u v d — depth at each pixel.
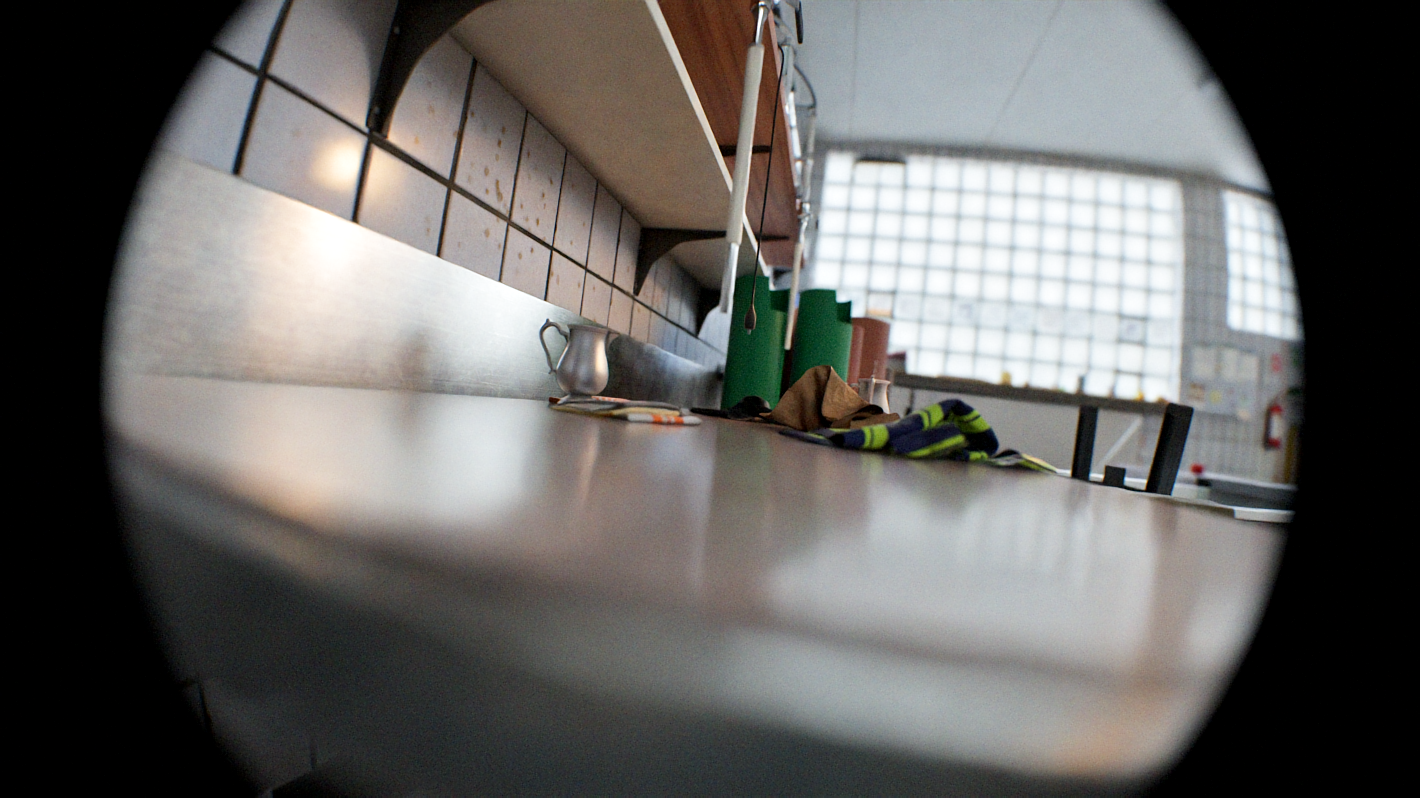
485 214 0.672
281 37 0.366
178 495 0.090
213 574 0.083
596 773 0.064
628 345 1.166
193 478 0.101
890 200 4.800
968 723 0.055
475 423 0.296
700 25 0.773
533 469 0.167
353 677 0.074
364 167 0.482
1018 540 0.144
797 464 0.292
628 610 0.077
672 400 1.550
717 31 0.783
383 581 0.073
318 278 0.434
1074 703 0.059
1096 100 3.457
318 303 0.438
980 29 3.040
